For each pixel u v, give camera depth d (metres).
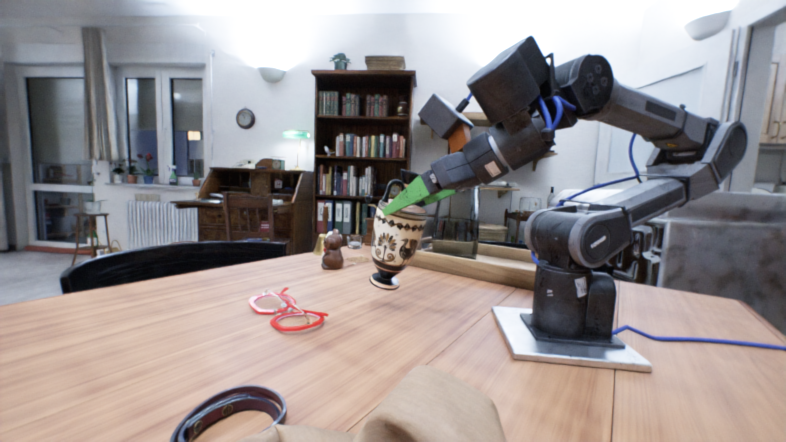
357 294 0.550
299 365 0.326
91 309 0.441
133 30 3.462
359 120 3.091
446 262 0.712
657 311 0.528
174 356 0.333
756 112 1.991
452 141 0.394
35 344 0.344
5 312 0.420
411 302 0.522
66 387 0.277
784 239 0.976
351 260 0.797
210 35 3.386
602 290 0.383
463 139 0.389
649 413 0.275
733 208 0.977
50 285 2.709
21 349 0.333
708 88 2.128
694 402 0.293
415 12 3.157
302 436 0.162
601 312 0.384
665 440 0.245
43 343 0.347
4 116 3.715
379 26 3.211
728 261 0.980
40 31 3.567
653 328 0.457
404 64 3.028
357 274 0.676
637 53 3.009
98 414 0.247
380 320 0.446
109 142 3.488
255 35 3.340
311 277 0.640
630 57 3.018
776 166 2.982
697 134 0.435
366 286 0.597
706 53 2.145
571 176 3.175
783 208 0.980
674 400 0.294
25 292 2.525
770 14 1.840
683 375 0.337
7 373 0.292
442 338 0.399
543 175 3.200
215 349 0.350
